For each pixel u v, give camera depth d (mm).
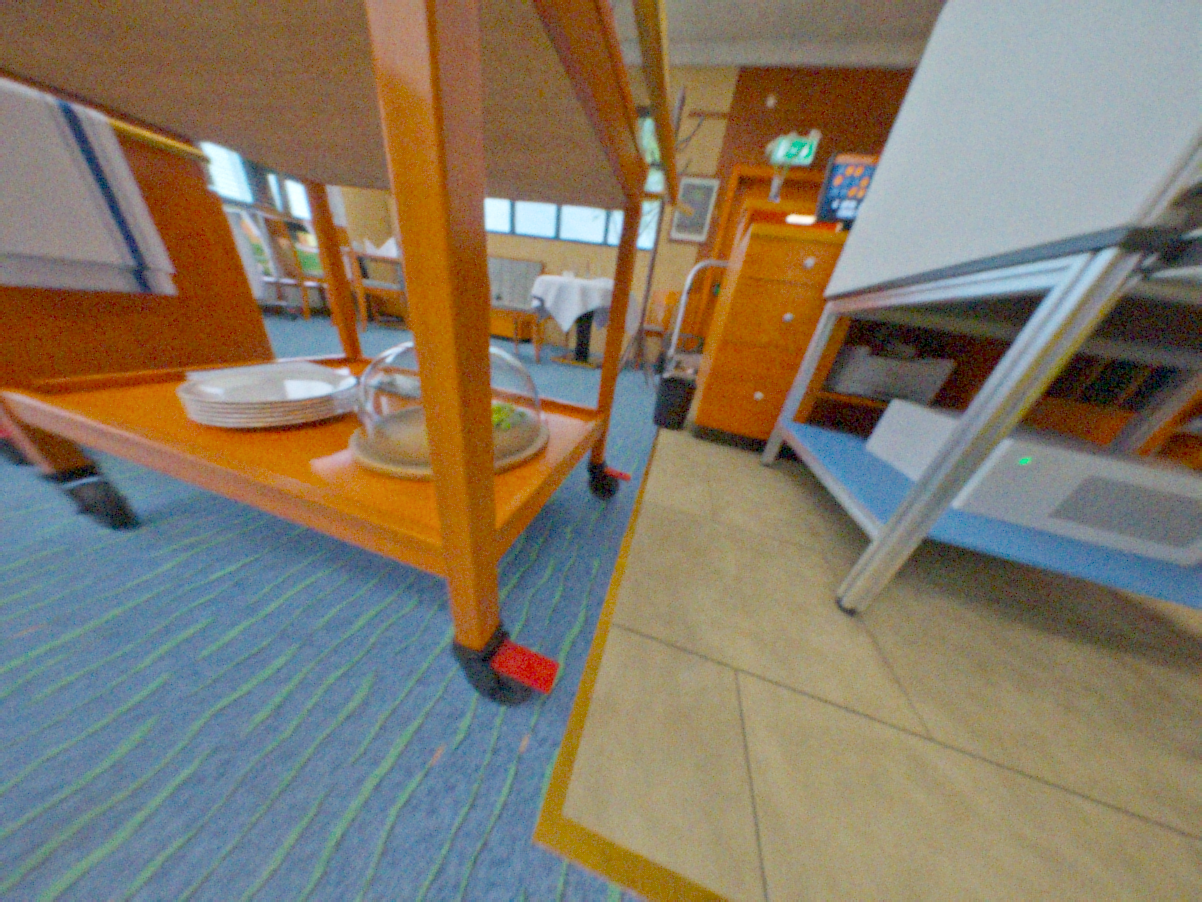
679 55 2631
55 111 559
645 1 205
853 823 337
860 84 2437
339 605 472
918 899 295
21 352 618
